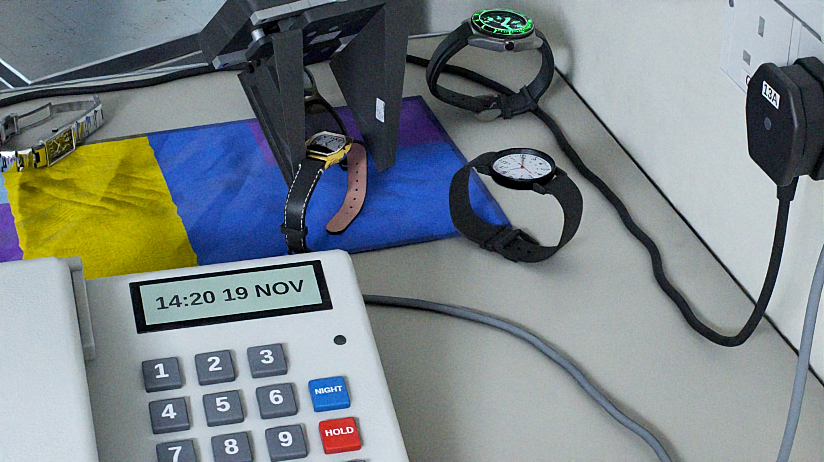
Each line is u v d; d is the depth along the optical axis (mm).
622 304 1043
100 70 1339
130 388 881
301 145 1051
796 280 1003
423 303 1034
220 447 855
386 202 1132
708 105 1075
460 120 1224
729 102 1048
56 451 805
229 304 920
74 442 808
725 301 1046
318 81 1270
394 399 966
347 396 881
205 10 1408
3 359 836
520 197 1141
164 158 1176
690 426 949
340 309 924
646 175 1179
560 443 936
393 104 1082
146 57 1360
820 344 988
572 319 1030
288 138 1043
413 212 1122
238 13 1029
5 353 839
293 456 857
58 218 1114
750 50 942
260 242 1092
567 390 974
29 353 840
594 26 1224
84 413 820
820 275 780
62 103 1217
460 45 1192
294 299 925
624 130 1202
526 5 1342
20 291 873
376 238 1097
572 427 947
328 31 1054
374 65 1077
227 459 851
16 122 1197
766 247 1032
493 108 1226
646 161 1175
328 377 893
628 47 1175
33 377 829
